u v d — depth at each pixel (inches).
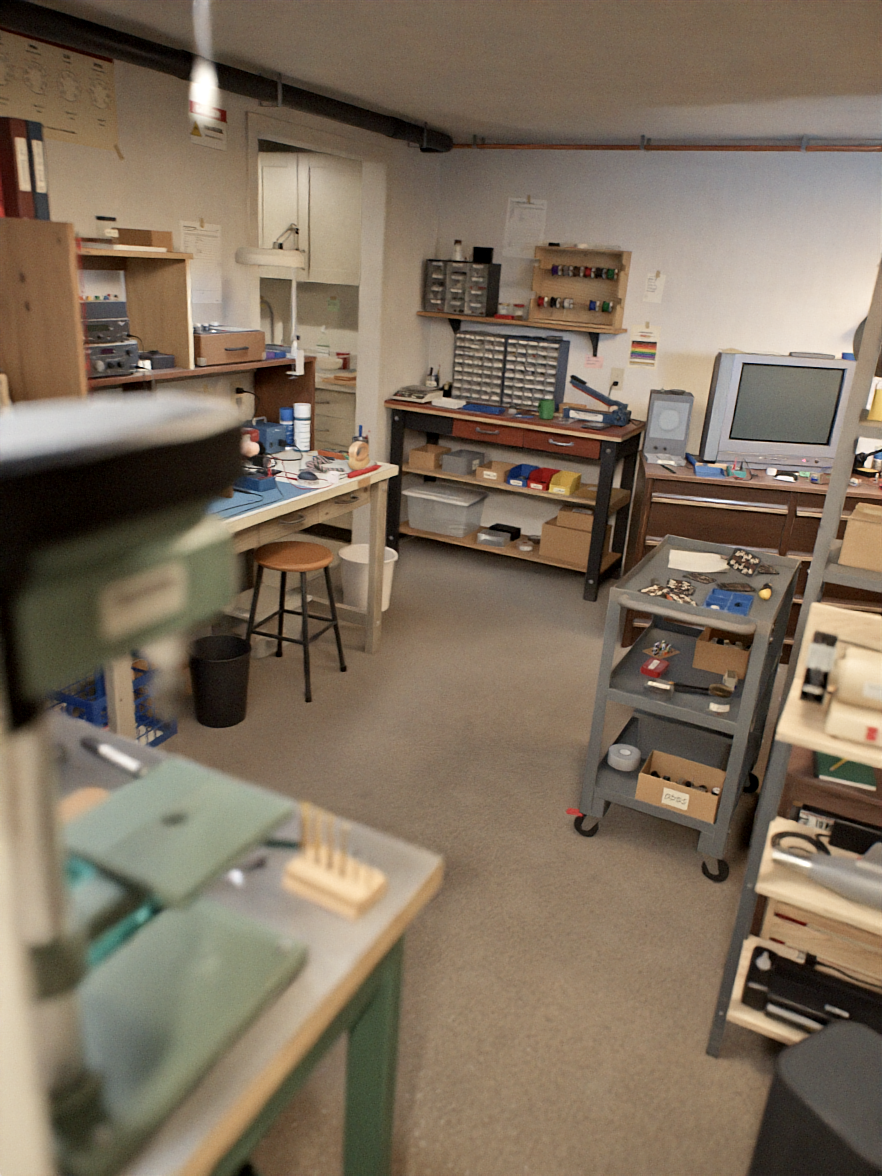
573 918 91.29
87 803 46.57
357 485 129.40
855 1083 57.46
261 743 119.30
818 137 151.14
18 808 25.77
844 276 157.41
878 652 66.66
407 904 42.43
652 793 99.05
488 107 142.02
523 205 179.43
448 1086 72.03
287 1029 34.90
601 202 172.46
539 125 157.17
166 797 34.33
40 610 23.33
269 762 115.05
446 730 125.68
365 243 173.74
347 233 189.88
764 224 160.78
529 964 84.96
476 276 184.63
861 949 81.99
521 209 179.84
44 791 26.04
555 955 86.27
